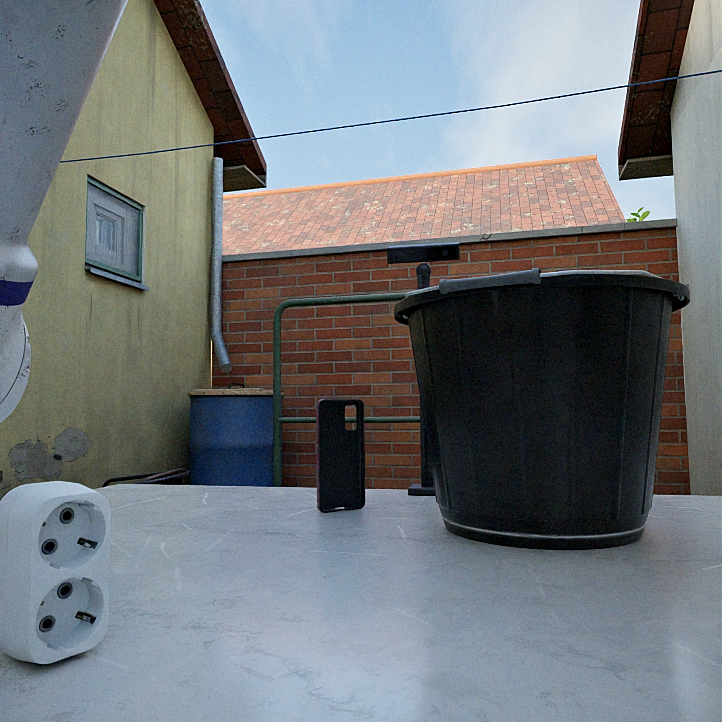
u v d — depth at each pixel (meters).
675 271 3.467
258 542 0.628
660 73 3.366
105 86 3.132
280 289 4.083
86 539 0.358
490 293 0.581
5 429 2.445
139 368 3.351
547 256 3.654
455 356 0.613
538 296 0.563
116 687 0.301
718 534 0.644
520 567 0.519
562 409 0.566
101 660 0.334
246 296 4.143
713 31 2.796
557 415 0.567
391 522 0.732
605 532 0.581
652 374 0.595
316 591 0.457
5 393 0.613
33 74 0.511
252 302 4.129
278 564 0.538
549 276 0.532
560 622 0.386
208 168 4.213
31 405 2.582
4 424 2.440
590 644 0.349
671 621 0.385
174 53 3.813
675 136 3.448
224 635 0.369
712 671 0.312
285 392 4.019
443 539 0.634
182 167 3.869
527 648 0.344
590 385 0.565
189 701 0.286
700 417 3.151
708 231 2.945
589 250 3.595
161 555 0.576
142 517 0.784
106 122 3.132
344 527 0.704
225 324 4.168
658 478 3.409
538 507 0.576
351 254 3.973
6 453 2.446
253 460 3.414
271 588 0.466
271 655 0.338
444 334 0.622
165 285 3.634
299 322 4.030
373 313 3.905
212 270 4.128
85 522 0.358
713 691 0.290
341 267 3.984
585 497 0.571
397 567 0.524
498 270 3.723
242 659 0.333
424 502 0.885
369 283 3.927
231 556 0.569
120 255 3.324
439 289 0.575
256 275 4.136
